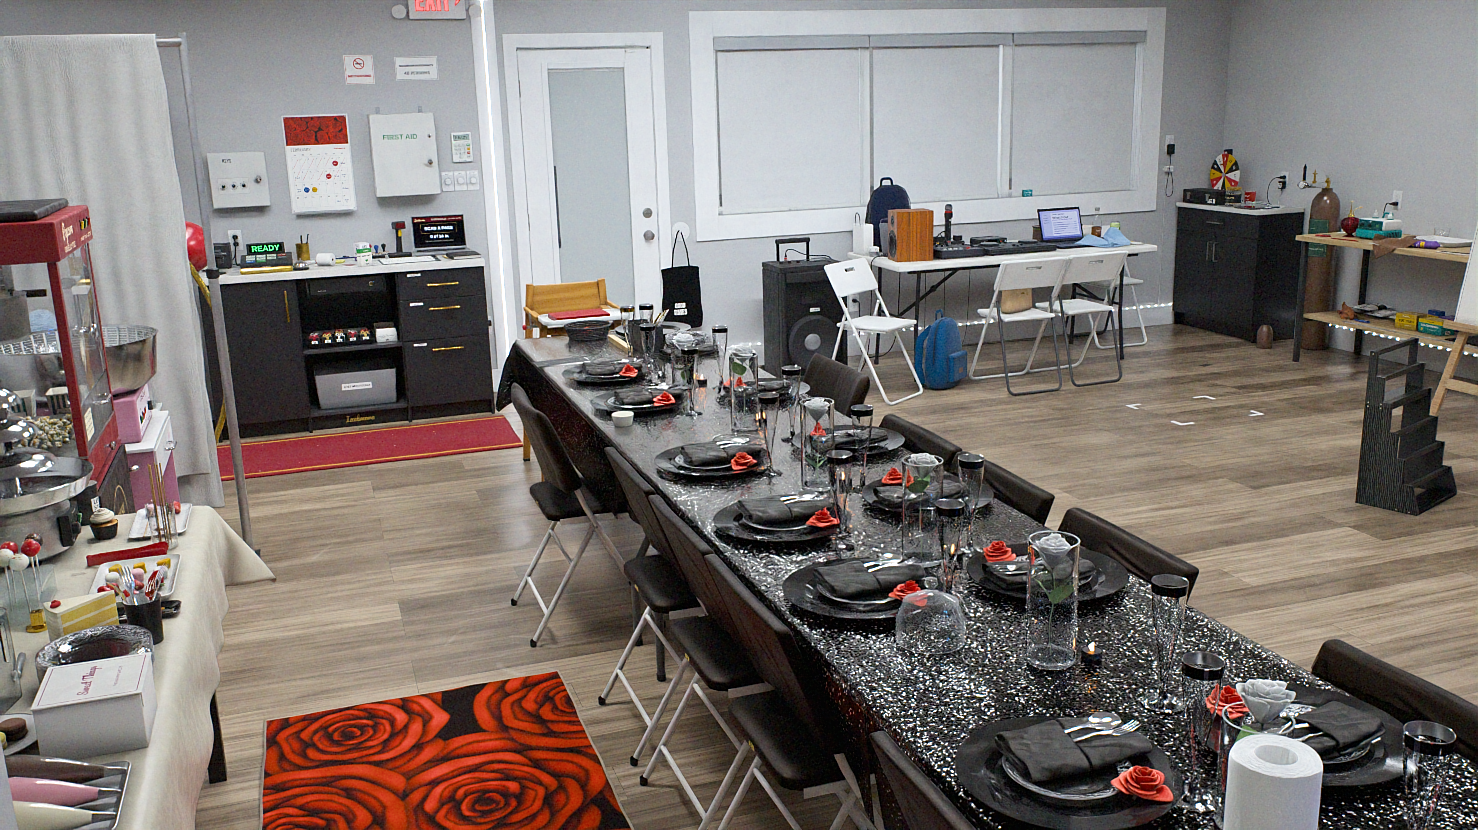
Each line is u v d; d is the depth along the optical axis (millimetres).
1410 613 4252
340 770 3442
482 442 6696
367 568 4949
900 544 2905
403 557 5057
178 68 6915
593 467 4179
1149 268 9278
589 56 7620
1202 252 9004
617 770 3411
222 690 3948
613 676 3771
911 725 2078
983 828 1810
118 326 4448
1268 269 8555
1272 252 8534
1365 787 1859
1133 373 7863
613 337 5372
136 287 4735
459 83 7411
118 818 1843
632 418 4024
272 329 6812
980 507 3085
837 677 2289
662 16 7707
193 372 4869
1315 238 7731
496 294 7749
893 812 2174
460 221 7536
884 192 8025
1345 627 4159
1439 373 7625
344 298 7442
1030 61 8627
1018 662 2294
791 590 2609
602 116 7746
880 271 8171
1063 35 8605
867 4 8116
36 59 4466
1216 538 4999
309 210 7292
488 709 3761
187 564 2865
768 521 3035
